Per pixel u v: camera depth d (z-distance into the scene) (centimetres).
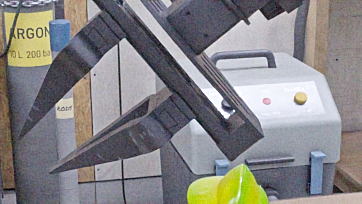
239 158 192.9
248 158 193.3
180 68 47.6
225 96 44.6
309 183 197.9
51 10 209.6
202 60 45.9
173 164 213.5
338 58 263.2
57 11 230.7
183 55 252.5
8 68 212.5
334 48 261.9
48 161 218.8
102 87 250.3
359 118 271.2
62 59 44.6
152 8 43.0
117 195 262.5
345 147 254.7
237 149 46.2
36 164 217.9
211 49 253.7
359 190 227.7
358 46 263.3
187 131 192.7
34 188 220.0
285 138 193.7
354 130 272.2
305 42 259.3
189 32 45.0
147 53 44.8
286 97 197.7
